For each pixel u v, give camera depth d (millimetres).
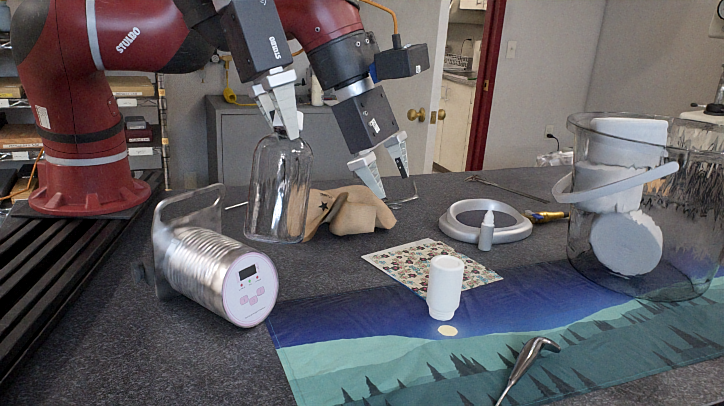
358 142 674
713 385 651
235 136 2560
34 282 754
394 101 2612
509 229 1034
